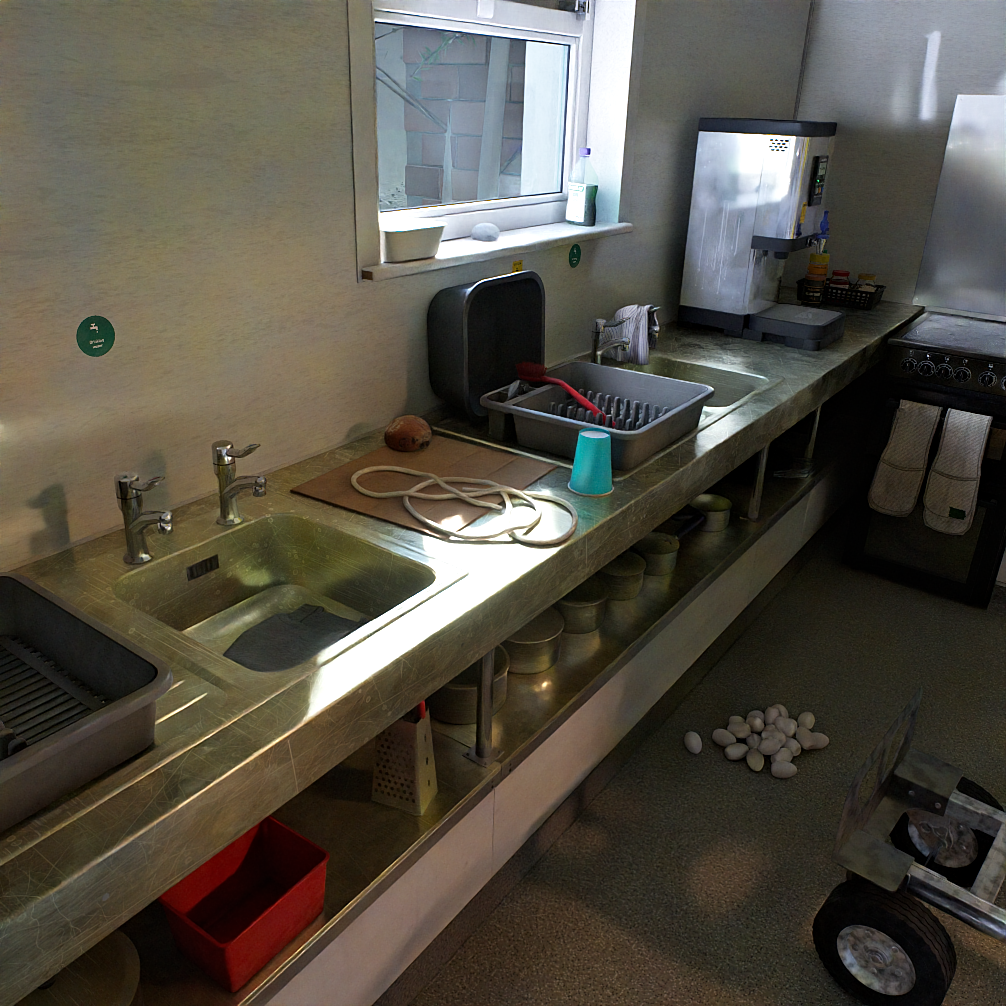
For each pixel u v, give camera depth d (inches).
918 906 66.17
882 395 122.47
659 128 106.31
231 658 56.18
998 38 121.97
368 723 46.84
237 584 61.82
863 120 134.76
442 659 51.10
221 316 62.64
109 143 52.92
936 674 110.37
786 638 116.70
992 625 121.38
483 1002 68.47
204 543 58.85
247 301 64.11
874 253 139.83
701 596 99.88
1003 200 127.42
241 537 61.28
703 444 78.85
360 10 65.13
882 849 69.29
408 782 63.03
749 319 114.33
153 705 39.92
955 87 126.64
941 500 119.57
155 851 36.92
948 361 116.68
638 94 99.89
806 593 127.67
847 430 143.14
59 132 50.43
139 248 56.25
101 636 42.38
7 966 32.48
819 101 137.44
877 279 140.80
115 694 42.60
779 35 127.46
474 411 82.81
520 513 64.55
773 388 95.18
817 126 103.79
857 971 68.96
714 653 109.53
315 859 55.15
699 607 100.35
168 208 57.14
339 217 69.10
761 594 120.15
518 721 73.76
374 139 69.59
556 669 80.65
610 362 102.09
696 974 71.28
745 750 94.11
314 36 62.75
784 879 80.33
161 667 40.12
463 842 68.58
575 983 70.20
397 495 65.19
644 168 105.93
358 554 60.28
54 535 56.73
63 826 36.04
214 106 57.87
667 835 84.68
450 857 67.49
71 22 49.39
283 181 63.89
